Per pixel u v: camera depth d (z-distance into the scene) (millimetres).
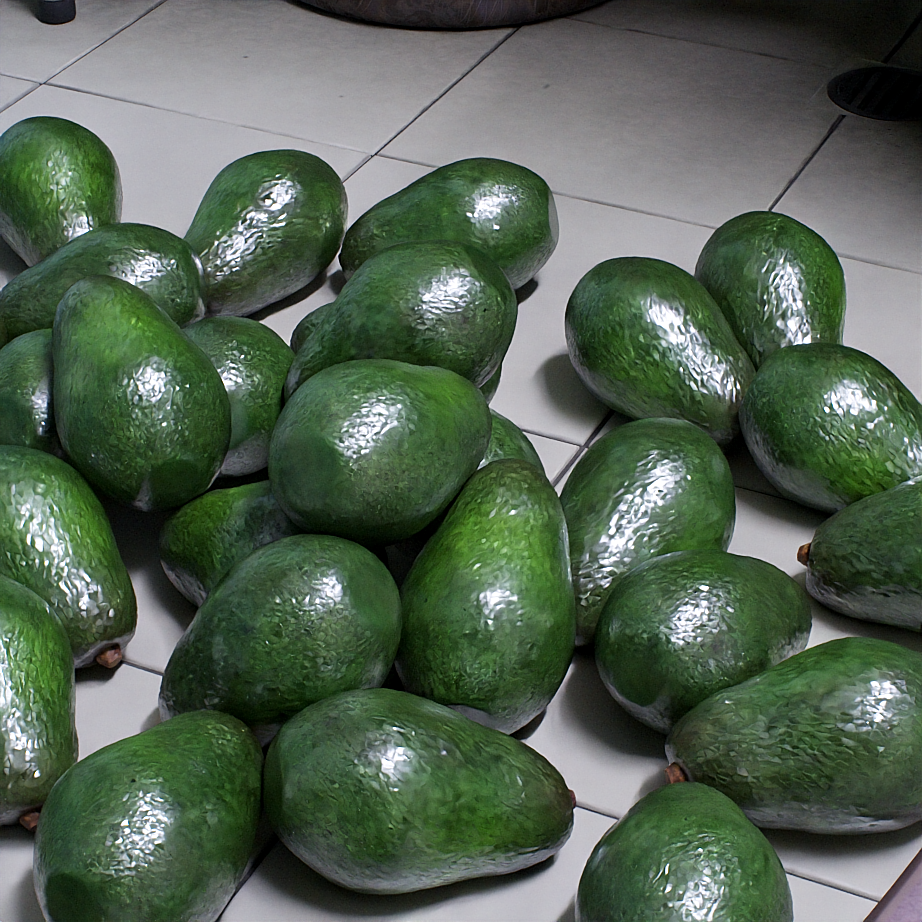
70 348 867
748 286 980
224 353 912
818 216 1142
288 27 1336
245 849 722
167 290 982
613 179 1175
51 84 1273
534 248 1040
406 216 1041
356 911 746
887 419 892
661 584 784
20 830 777
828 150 1203
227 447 870
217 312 1035
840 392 892
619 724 823
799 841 773
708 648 773
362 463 769
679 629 773
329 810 715
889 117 1236
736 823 690
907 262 1103
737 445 951
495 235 1030
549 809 740
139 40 1320
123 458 844
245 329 925
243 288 1032
